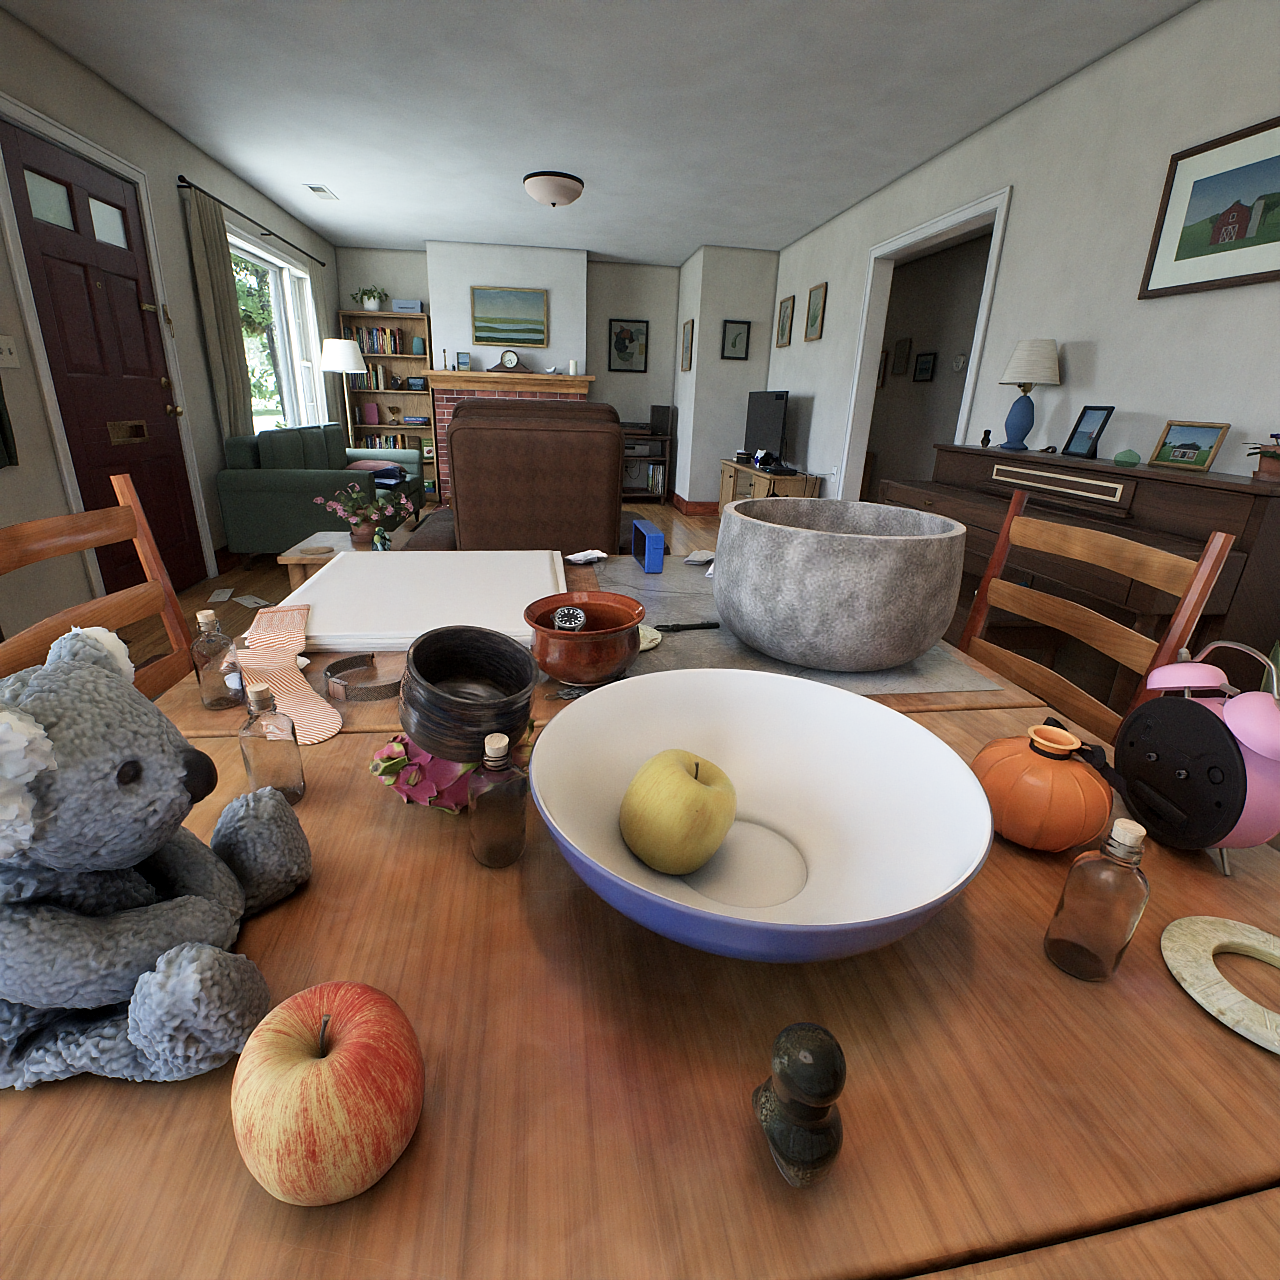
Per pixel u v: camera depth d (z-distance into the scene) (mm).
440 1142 270
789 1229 244
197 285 3526
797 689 527
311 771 537
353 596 917
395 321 6202
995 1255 241
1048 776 447
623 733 504
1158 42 2046
